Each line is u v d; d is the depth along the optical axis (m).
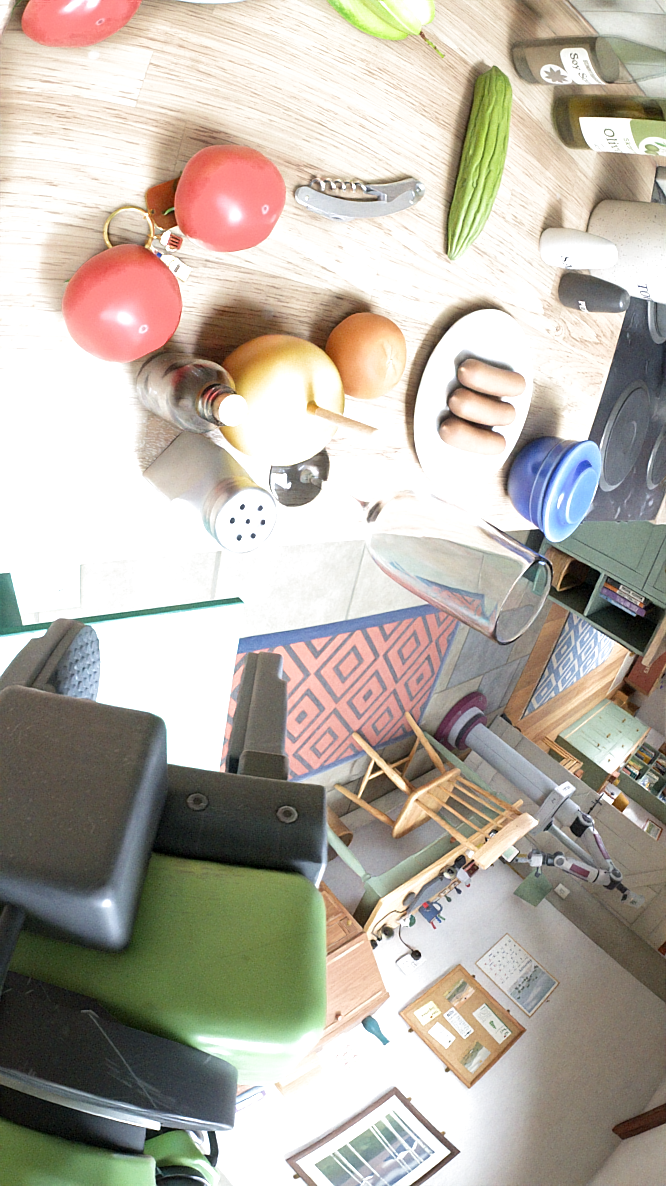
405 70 0.257
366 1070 1.626
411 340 0.399
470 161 0.309
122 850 0.060
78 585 1.246
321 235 0.305
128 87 0.183
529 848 2.941
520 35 0.273
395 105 0.273
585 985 2.076
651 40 0.221
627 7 0.184
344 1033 1.706
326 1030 1.559
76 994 0.055
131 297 0.203
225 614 0.438
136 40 0.164
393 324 0.330
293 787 0.100
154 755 0.076
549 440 0.539
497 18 0.252
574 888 2.680
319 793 0.100
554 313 0.496
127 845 0.061
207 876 0.079
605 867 2.271
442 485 0.490
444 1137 1.336
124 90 0.183
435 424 0.456
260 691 0.133
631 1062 1.628
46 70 0.150
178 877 0.077
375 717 2.544
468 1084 1.575
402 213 0.329
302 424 0.288
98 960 0.061
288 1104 1.441
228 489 0.265
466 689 3.111
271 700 0.131
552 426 0.599
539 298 0.469
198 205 0.207
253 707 0.127
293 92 0.234
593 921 2.462
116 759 0.071
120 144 0.203
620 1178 0.881
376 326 0.320
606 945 2.309
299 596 1.797
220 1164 1.142
